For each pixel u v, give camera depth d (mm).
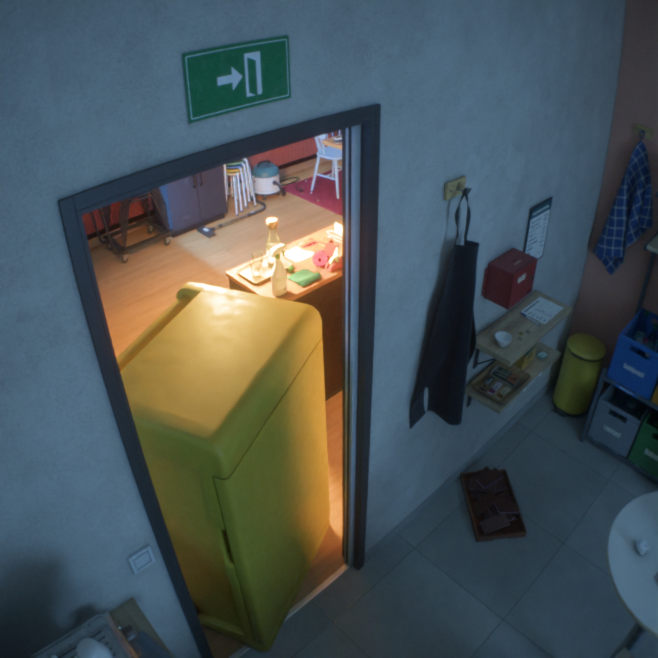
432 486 3040
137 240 5839
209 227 6026
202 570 2248
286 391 2091
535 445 3444
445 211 2050
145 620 1624
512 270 2390
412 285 2091
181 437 1725
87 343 1243
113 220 5675
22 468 1232
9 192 977
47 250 1086
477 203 2188
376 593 2683
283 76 1317
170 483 1926
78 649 1063
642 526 1624
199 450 1715
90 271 1166
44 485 1296
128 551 1598
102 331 1247
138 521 1581
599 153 2928
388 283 1979
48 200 1044
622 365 3018
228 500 1808
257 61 1248
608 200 3135
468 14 1692
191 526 2035
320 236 3710
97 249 5712
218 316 2242
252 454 1894
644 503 1696
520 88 2085
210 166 1275
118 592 1634
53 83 949
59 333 1180
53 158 1016
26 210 1018
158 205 5411
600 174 3054
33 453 1241
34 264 1076
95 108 1034
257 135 1335
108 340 1268
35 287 1097
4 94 889
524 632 2461
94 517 1454
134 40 1026
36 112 950
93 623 1181
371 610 2609
